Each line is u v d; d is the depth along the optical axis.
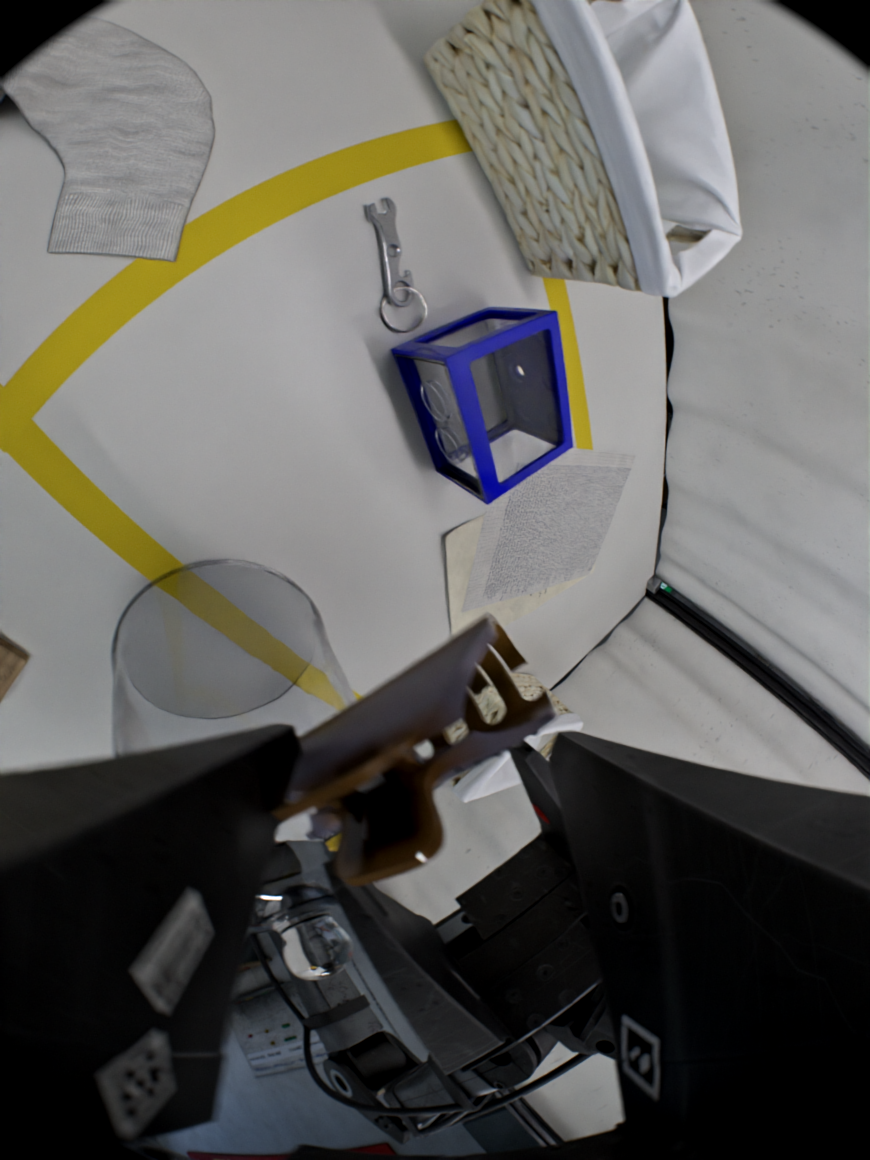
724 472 0.491
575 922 0.119
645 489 0.595
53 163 0.069
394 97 0.141
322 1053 1.192
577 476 0.468
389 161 0.173
